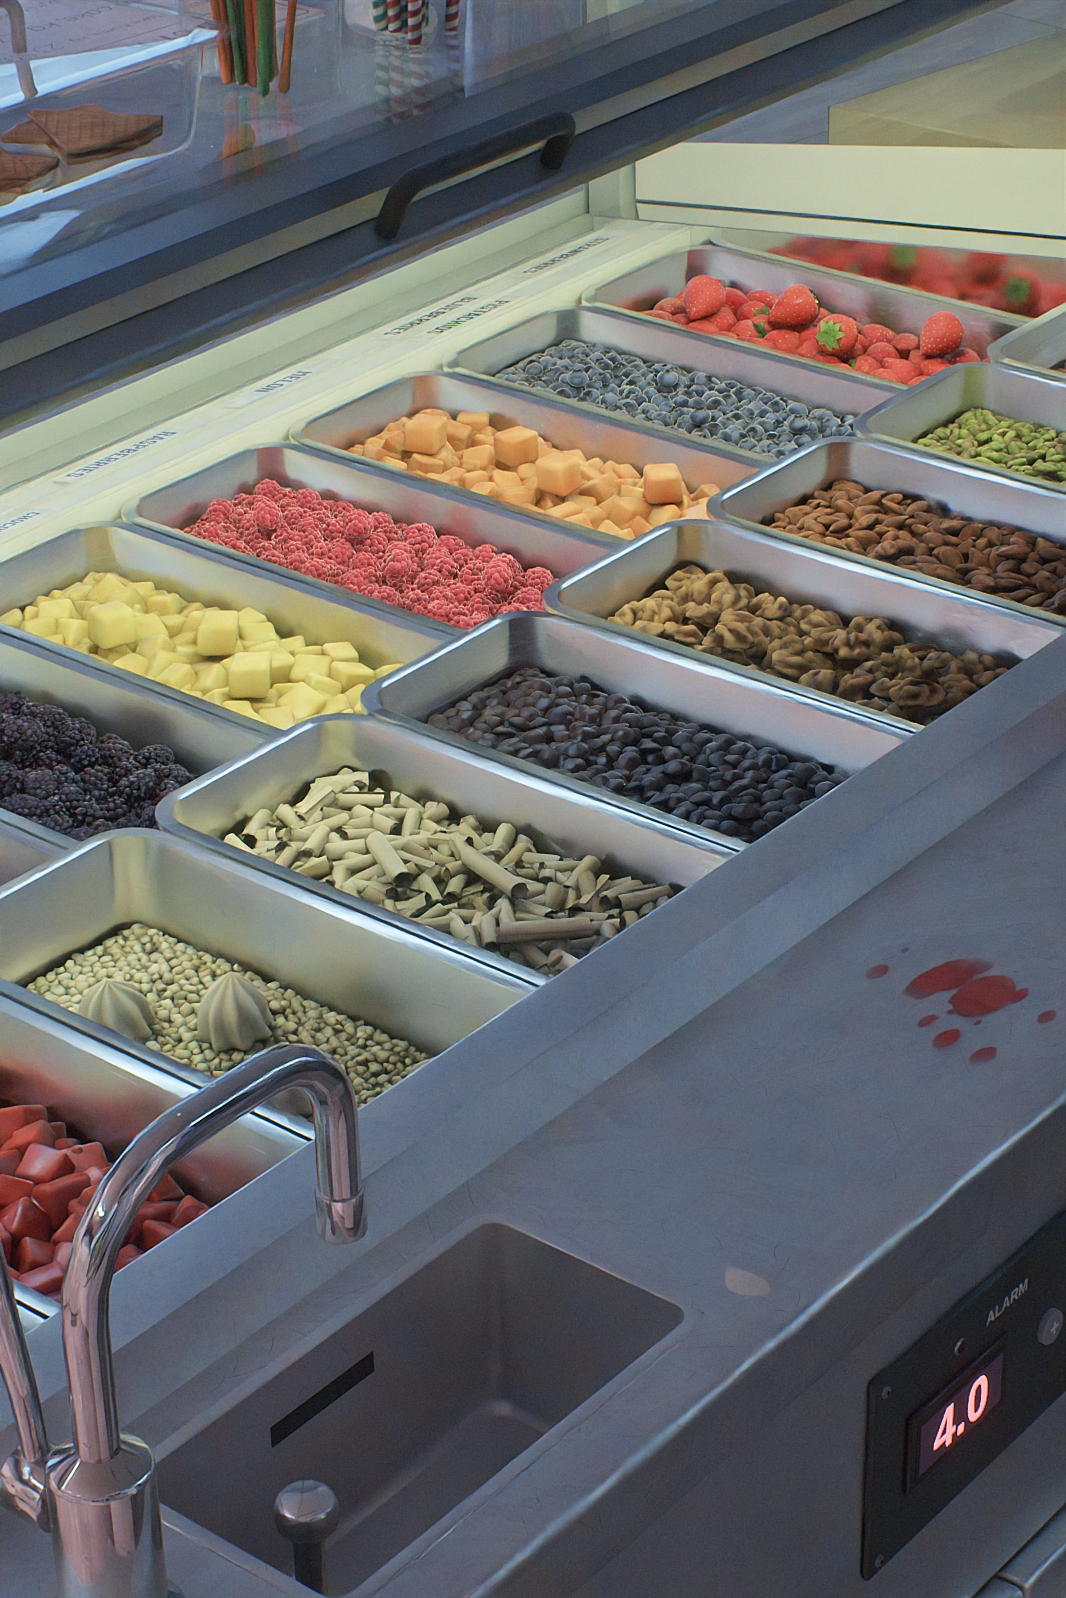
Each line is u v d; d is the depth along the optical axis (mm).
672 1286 1339
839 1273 1344
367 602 2148
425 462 2377
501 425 2463
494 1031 1497
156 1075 1605
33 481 2342
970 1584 1568
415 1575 1195
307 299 1743
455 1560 1202
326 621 2159
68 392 1623
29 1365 1145
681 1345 1306
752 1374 1300
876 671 2013
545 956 1740
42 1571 1201
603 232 2774
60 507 2279
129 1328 1316
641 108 1948
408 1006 1721
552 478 2317
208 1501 1284
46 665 2088
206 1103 1118
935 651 2043
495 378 2477
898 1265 1372
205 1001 1709
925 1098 1451
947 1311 1458
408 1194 1381
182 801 1845
